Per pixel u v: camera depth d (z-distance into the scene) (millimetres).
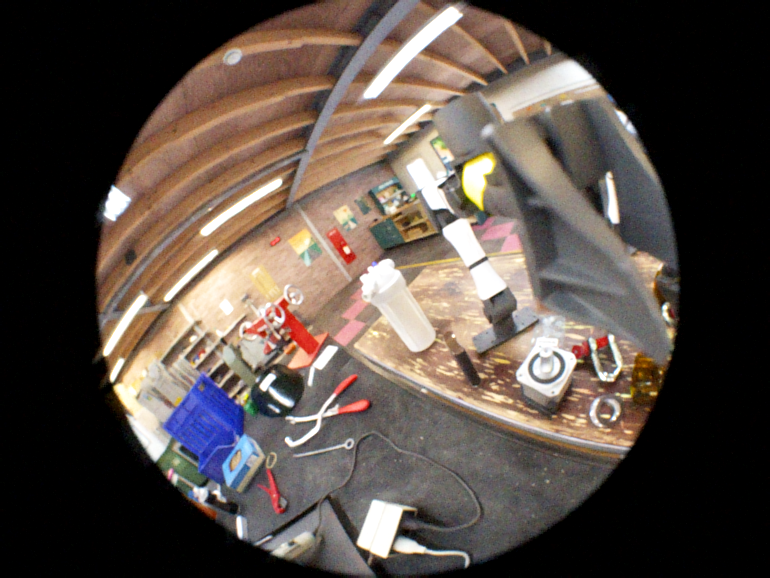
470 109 111
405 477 306
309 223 4895
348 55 1042
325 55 960
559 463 163
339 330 3206
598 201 81
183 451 1107
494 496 185
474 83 2784
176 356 2778
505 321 436
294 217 4681
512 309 399
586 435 162
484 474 235
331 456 439
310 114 1761
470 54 1558
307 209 4877
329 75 1273
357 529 212
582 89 1327
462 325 620
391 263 631
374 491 298
